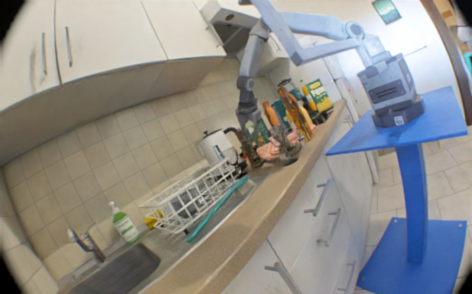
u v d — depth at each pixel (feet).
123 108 2.445
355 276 2.149
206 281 0.726
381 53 1.435
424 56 3.547
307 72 4.761
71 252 1.391
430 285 1.223
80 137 1.897
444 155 3.278
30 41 0.787
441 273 1.210
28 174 1.242
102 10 1.448
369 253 2.842
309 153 1.813
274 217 1.153
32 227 1.104
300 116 2.227
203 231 1.301
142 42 1.792
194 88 3.517
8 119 0.729
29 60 0.808
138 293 0.757
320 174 1.949
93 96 1.651
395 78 1.326
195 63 2.514
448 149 3.278
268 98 5.270
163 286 0.786
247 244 0.945
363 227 2.855
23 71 0.766
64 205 1.530
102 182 1.985
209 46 2.583
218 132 2.716
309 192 1.672
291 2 5.632
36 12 0.769
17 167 1.127
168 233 1.649
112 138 2.232
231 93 4.223
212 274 0.761
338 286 1.681
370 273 2.360
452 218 1.810
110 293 1.269
